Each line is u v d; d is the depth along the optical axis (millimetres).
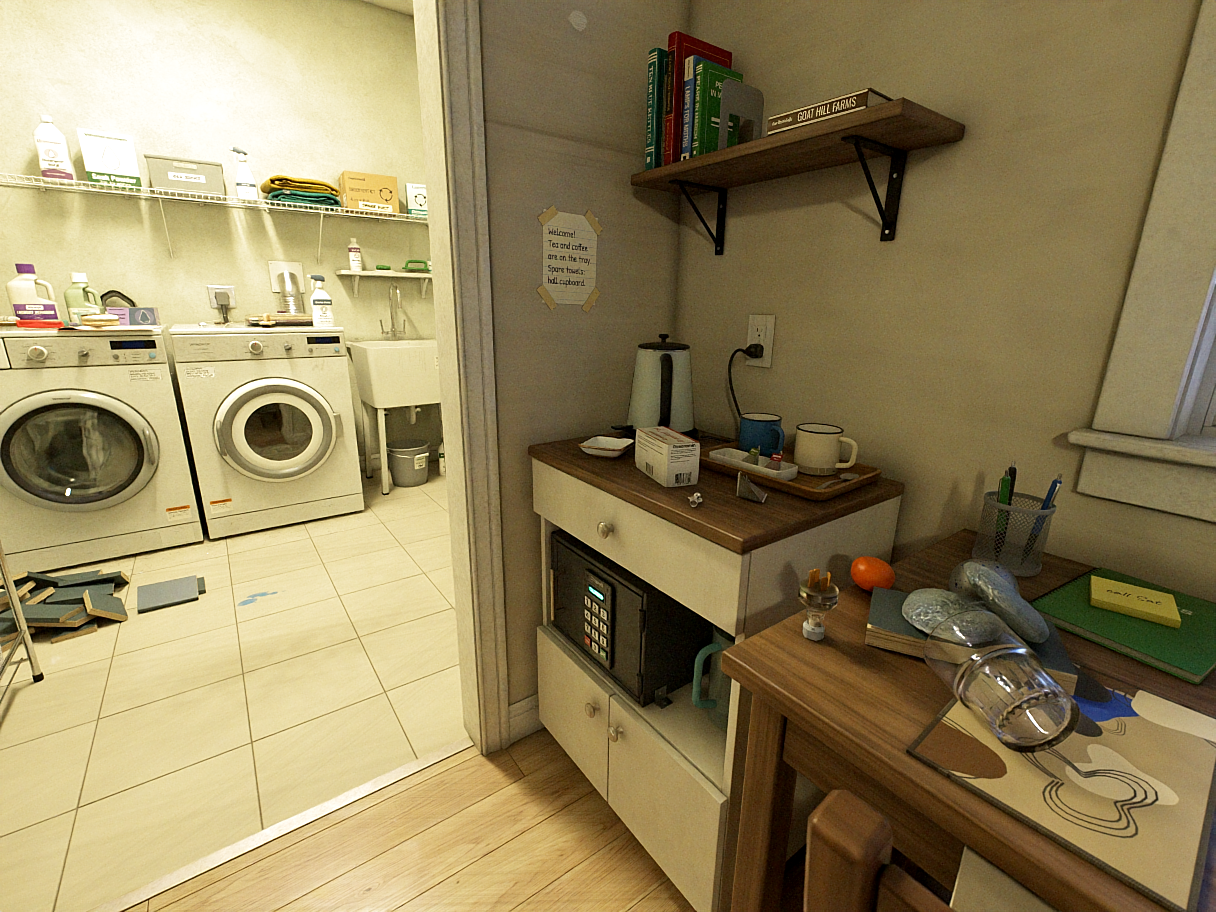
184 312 2937
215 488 2529
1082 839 376
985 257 856
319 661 1735
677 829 981
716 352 1335
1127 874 353
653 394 1195
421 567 2357
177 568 2322
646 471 1015
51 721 1475
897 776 438
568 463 1088
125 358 2241
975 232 862
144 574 2268
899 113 748
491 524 1237
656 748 997
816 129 846
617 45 1166
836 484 956
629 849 1149
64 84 2503
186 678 1649
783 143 895
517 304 1166
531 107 1088
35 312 2386
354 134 3207
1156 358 706
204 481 2498
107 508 2318
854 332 1046
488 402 1160
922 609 578
